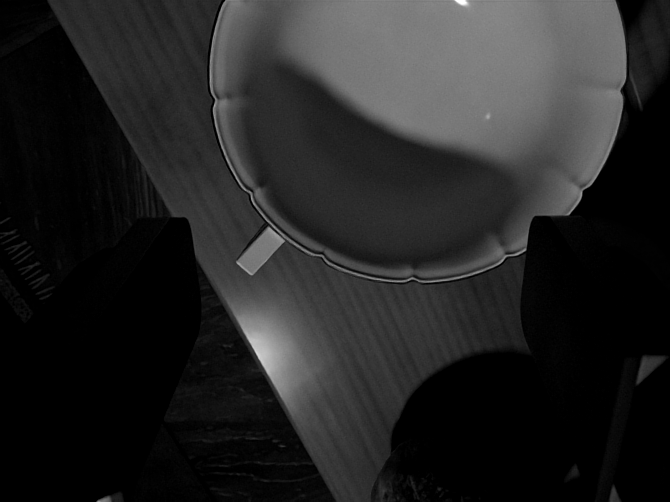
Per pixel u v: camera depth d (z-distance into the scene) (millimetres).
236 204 225
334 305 235
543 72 179
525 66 183
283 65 184
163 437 1190
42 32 962
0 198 1061
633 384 62
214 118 163
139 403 75
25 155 1031
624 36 147
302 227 175
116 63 212
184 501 1239
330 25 188
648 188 209
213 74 160
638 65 196
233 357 1124
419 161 201
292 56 186
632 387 62
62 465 59
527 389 239
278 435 1173
